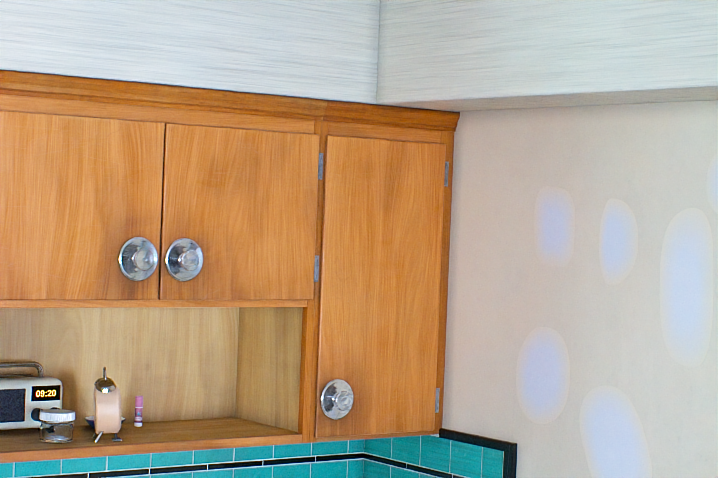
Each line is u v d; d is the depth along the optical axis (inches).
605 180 129.82
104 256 123.98
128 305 125.89
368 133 139.47
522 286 137.58
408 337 142.53
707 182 121.13
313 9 134.47
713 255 120.52
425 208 143.13
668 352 123.95
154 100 126.16
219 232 130.19
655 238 125.29
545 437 134.88
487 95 126.90
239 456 146.33
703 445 120.92
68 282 122.21
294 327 138.45
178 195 127.74
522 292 137.56
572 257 132.71
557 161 134.40
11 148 118.97
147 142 125.86
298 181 134.70
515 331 138.18
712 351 120.40
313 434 137.18
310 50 134.45
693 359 121.88
